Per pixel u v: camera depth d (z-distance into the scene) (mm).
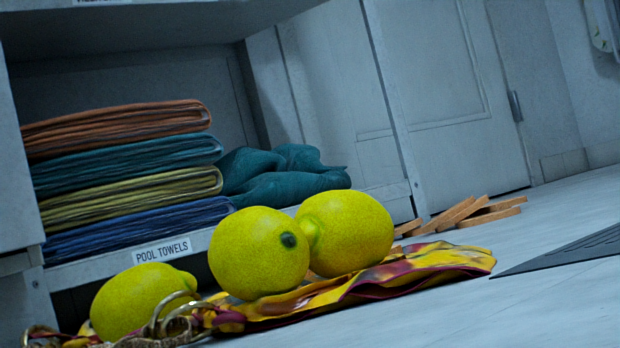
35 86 1760
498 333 467
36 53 1709
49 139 1362
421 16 2768
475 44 2932
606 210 1120
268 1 1856
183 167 1567
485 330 487
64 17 1533
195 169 1573
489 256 856
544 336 427
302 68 2322
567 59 3308
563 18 3286
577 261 672
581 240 760
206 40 2052
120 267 1388
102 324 839
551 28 3313
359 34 2543
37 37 1602
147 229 1476
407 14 2718
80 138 1397
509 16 3113
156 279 845
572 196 1698
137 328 836
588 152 3321
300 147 1843
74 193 1390
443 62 2812
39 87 1766
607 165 3291
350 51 2504
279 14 2001
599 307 464
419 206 1944
